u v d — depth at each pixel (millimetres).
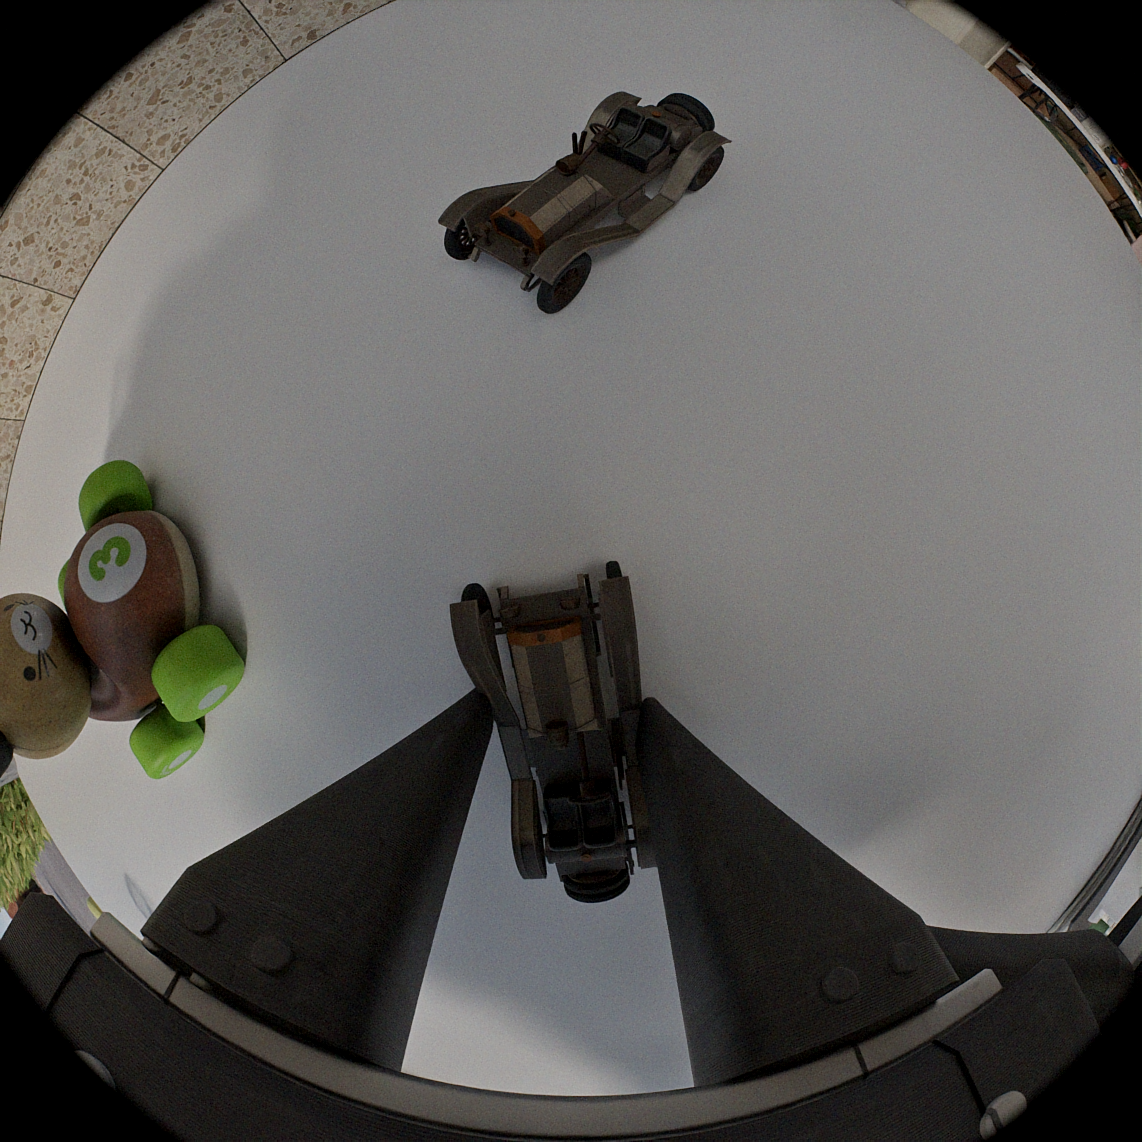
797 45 62
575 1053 130
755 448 93
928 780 104
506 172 84
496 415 94
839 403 91
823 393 91
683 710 102
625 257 88
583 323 91
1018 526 92
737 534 96
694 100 58
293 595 101
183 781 114
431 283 90
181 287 88
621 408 93
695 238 86
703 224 85
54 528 102
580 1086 140
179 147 67
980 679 99
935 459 91
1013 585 95
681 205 85
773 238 85
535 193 66
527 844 87
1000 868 112
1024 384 85
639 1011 121
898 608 97
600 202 74
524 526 97
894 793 104
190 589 90
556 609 87
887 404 90
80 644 65
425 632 101
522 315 91
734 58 69
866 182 78
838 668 100
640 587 98
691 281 88
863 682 100
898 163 74
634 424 94
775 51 66
